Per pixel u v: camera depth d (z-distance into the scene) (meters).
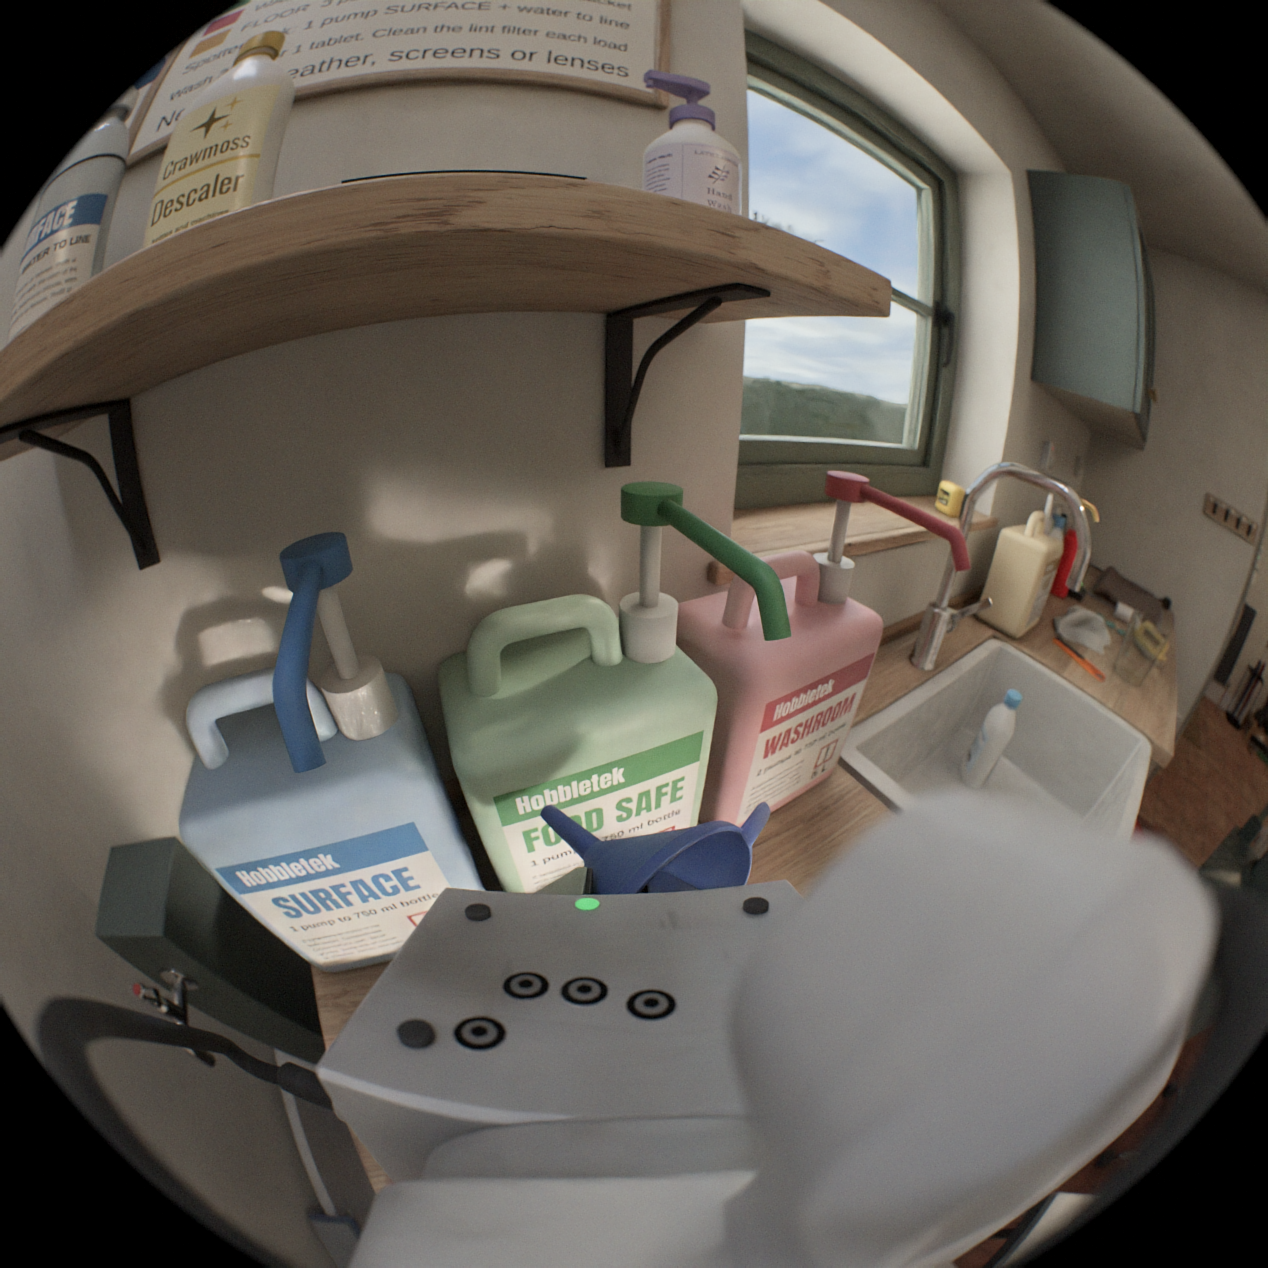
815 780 0.481
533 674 0.313
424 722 0.419
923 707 0.651
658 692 0.302
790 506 0.726
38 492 0.116
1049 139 0.376
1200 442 0.724
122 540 0.195
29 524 0.117
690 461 0.432
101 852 0.233
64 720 0.185
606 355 0.339
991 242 0.568
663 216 0.137
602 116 0.219
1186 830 0.973
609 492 0.408
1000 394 0.728
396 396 0.282
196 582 0.251
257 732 0.237
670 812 0.353
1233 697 1.493
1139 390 0.482
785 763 0.415
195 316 0.094
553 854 0.314
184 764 0.290
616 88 0.197
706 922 0.087
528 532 0.388
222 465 0.230
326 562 0.196
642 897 0.100
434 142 0.183
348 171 0.166
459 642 0.402
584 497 0.398
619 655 0.326
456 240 0.117
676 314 0.319
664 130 0.245
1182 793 1.167
